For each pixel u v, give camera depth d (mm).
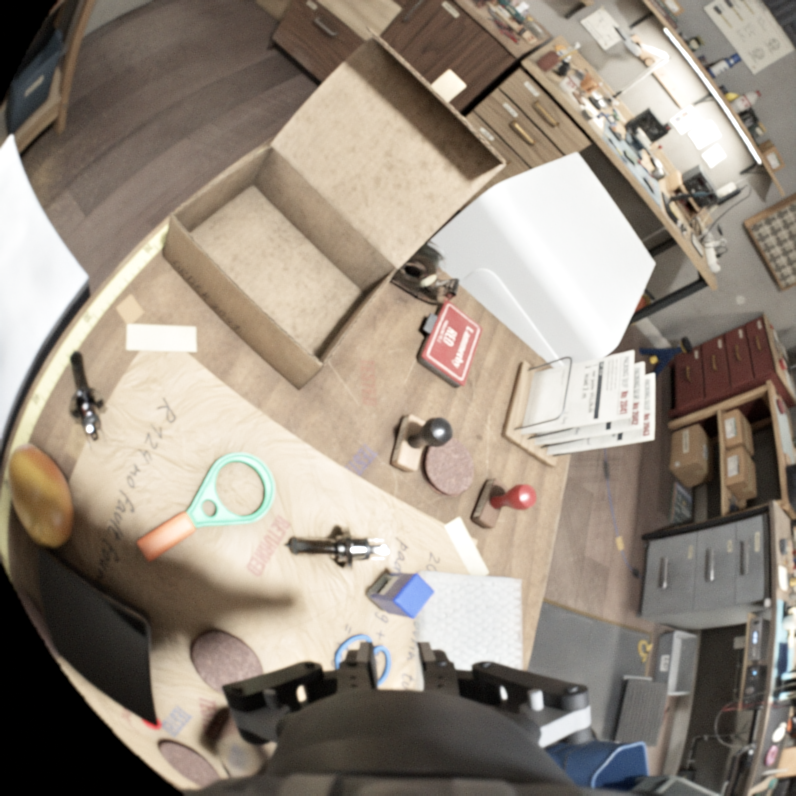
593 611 1679
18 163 171
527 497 448
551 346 876
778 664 1188
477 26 1410
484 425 551
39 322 223
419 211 434
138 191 929
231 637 221
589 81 1792
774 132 1978
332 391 416
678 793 760
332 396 414
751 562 1633
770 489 2387
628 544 2048
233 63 1351
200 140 1163
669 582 1857
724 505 2166
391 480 425
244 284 377
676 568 1888
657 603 1814
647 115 1954
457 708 72
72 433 189
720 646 1888
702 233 2258
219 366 332
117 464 219
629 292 999
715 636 1958
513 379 626
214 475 283
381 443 435
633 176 1736
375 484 409
